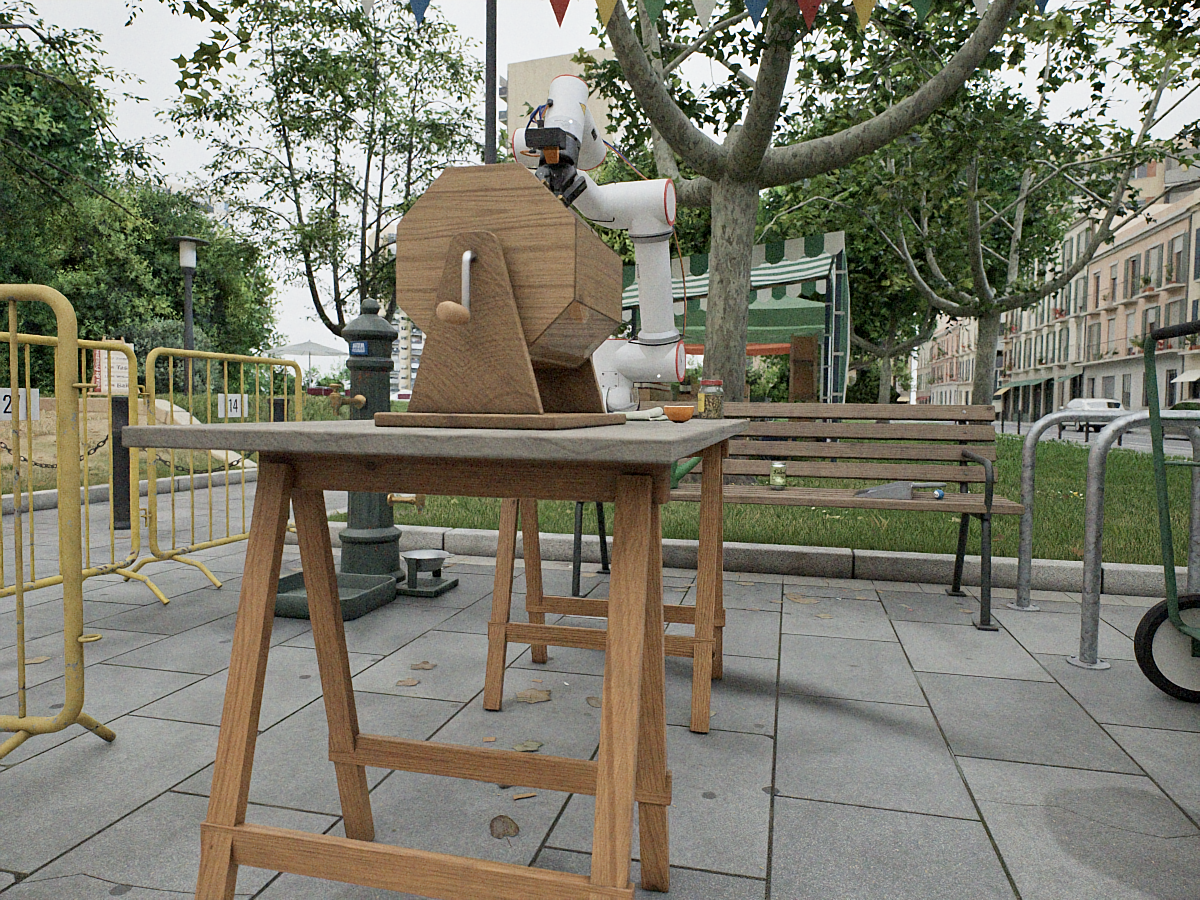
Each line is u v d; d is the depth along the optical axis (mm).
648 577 1129
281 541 1143
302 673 2302
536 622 2383
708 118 9646
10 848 1387
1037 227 24489
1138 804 1594
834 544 3905
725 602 3208
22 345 11638
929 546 3855
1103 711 2088
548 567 3849
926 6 5267
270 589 1121
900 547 3859
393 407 13973
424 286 1132
